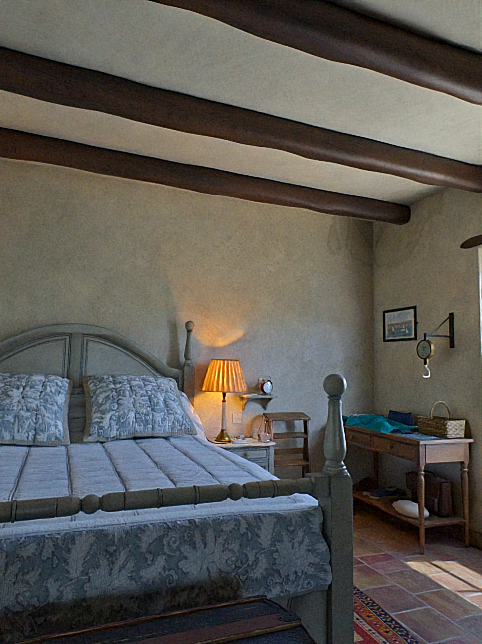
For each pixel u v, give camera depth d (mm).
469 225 3481
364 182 3621
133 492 1406
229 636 1057
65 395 2974
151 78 2380
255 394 3782
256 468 2275
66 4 1919
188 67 2286
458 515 3426
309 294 4221
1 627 1223
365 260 4488
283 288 4127
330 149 2822
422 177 3134
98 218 3581
